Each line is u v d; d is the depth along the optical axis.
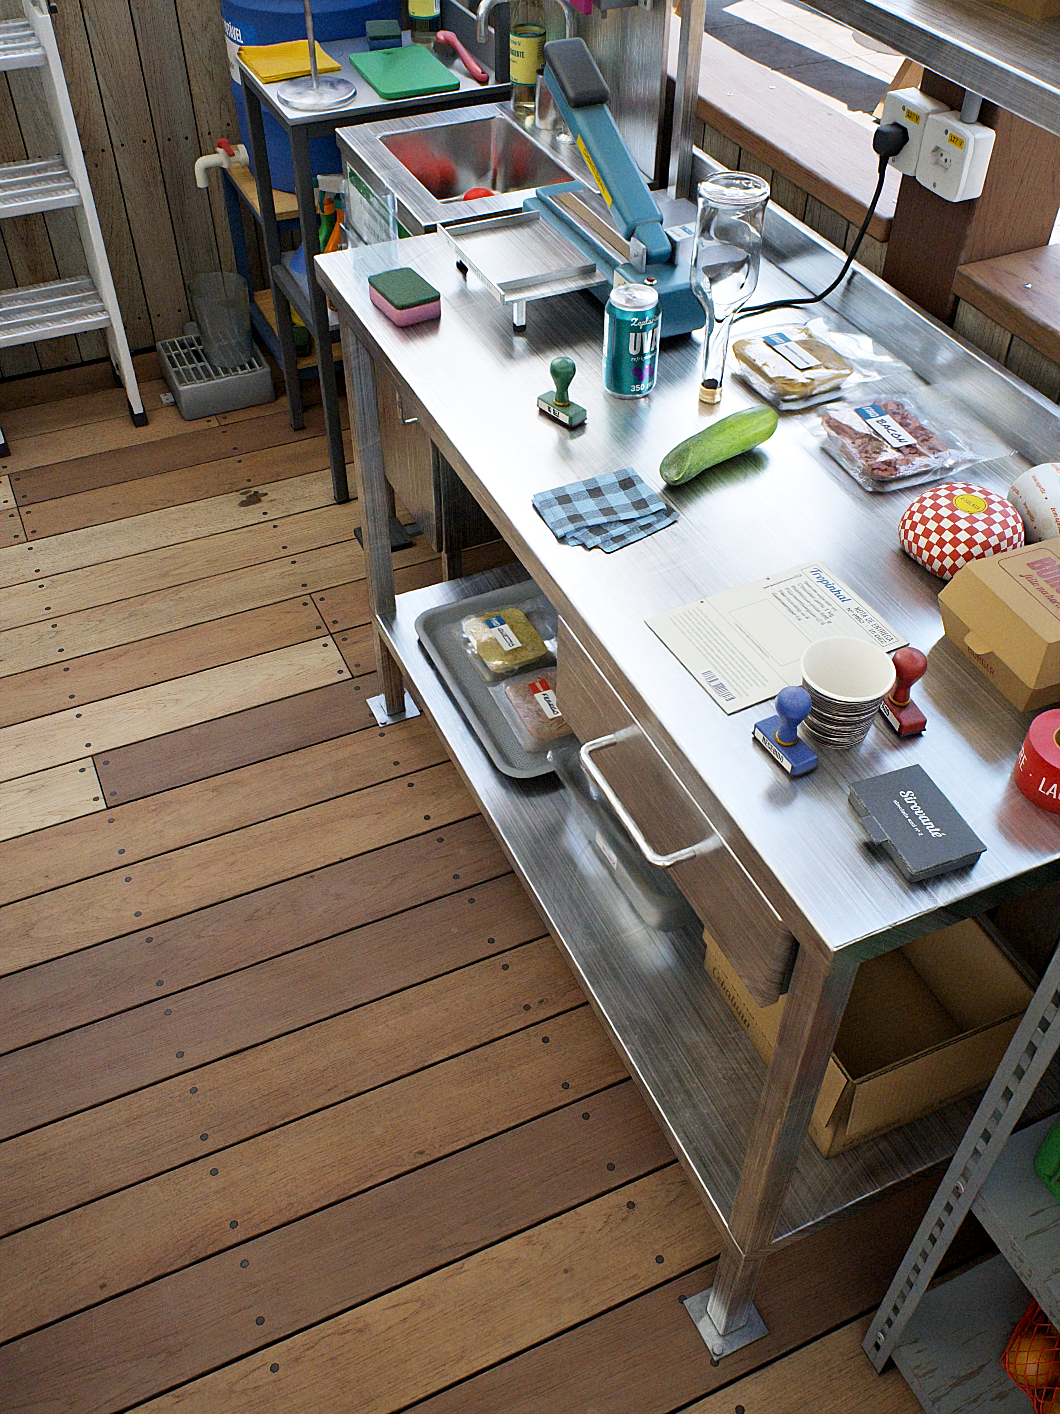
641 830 1.303
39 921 2.082
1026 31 1.066
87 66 2.887
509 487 1.428
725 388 1.580
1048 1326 1.449
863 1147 1.548
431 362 1.620
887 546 1.356
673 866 1.188
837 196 1.723
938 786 1.115
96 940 2.056
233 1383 1.590
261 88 2.420
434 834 2.217
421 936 2.066
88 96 2.927
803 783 1.116
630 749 1.265
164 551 2.774
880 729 1.164
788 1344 1.626
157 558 2.756
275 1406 1.571
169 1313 1.648
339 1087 1.876
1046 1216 1.235
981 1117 1.201
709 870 1.173
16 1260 1.695
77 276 3.063
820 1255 1.706
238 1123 1.835
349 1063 1.904
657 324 1.498
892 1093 1.454
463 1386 1.589
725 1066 1.624
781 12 5.414
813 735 1.147
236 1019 1.955
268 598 2.664
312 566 2.740
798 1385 1.592
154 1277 1.682
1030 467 1.462
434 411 1.539
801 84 4.812
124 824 2.228
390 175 2.079
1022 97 1.002
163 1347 1.619
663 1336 1.632
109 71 2.913
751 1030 1.634
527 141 2.210
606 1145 1.814
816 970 1.076
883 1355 1.567
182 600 2.657
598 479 1.417
